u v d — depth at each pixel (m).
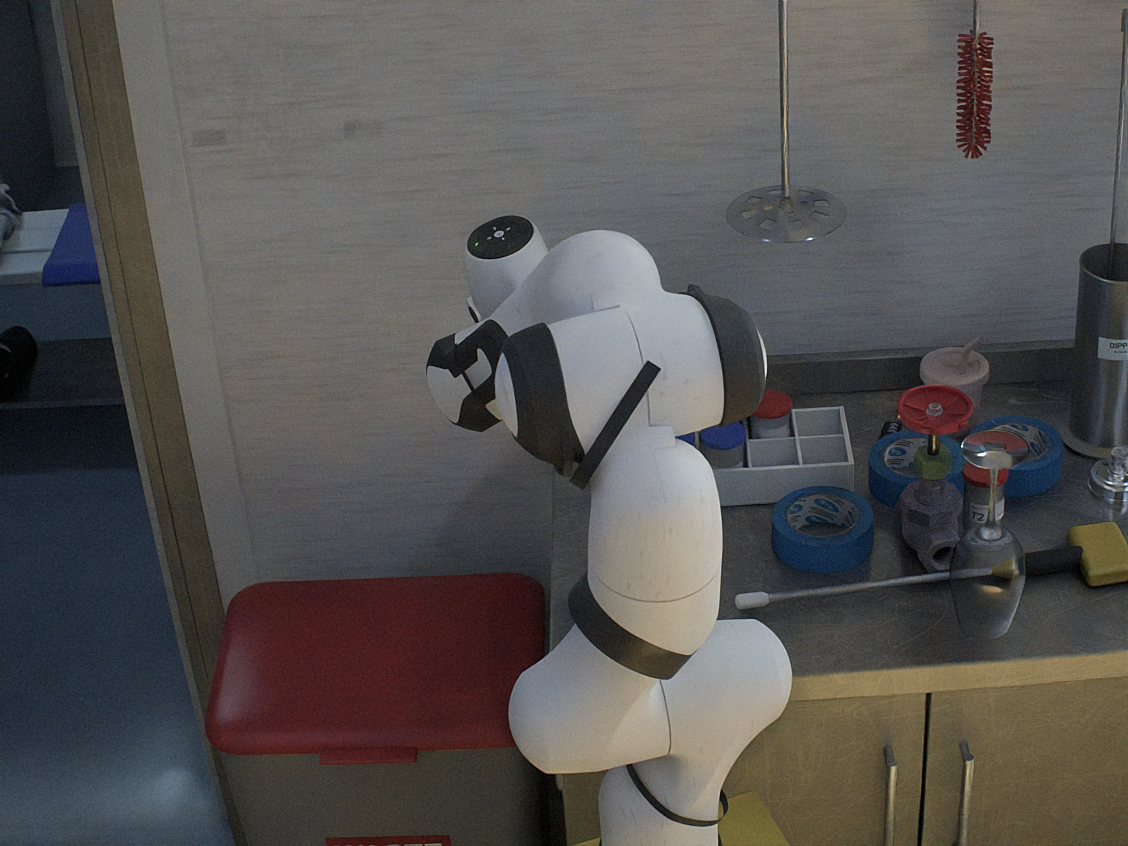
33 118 5.093
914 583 2.241
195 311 2.596
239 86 2.440
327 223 2.538
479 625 2.608
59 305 4.692
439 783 2.498
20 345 4.165
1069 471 2.425
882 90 2.467
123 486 4.052
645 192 2.528
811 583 2.269
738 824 2.145
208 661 2.886
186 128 2.466
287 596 2.674
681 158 2.506
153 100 2.445
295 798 2.509
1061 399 2.558
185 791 3.287
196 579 2.810
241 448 2.704
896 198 2.541
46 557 3.853
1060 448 2.400
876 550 2.314
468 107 2.464
